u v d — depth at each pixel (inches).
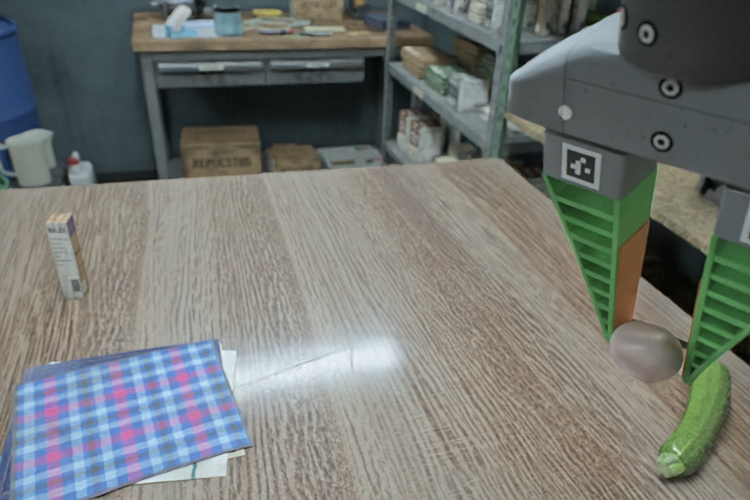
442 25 120.86
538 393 29.66
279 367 30.44
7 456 25.20
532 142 69.69
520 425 27.84
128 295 35.16
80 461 25.01
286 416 27.69
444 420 27.87
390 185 49.71
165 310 34.08
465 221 44.79
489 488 24.86
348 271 38.28
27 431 26.25
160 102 117.82
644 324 11.37
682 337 33.99
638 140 9.10
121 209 44.10
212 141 111.64
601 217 10.91
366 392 29.18
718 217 9.24
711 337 10.95
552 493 24.80
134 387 28.66
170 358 30.45
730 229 9.18
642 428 28.05
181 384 28.93
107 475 24.47
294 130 130.71
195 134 114.27
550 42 64.30
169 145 124.76
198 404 27.88
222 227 42.46
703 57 7.53
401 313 34.71
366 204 46.53
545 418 28.28
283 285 36.64
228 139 112.88
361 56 104.33
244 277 37.22
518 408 28.74
